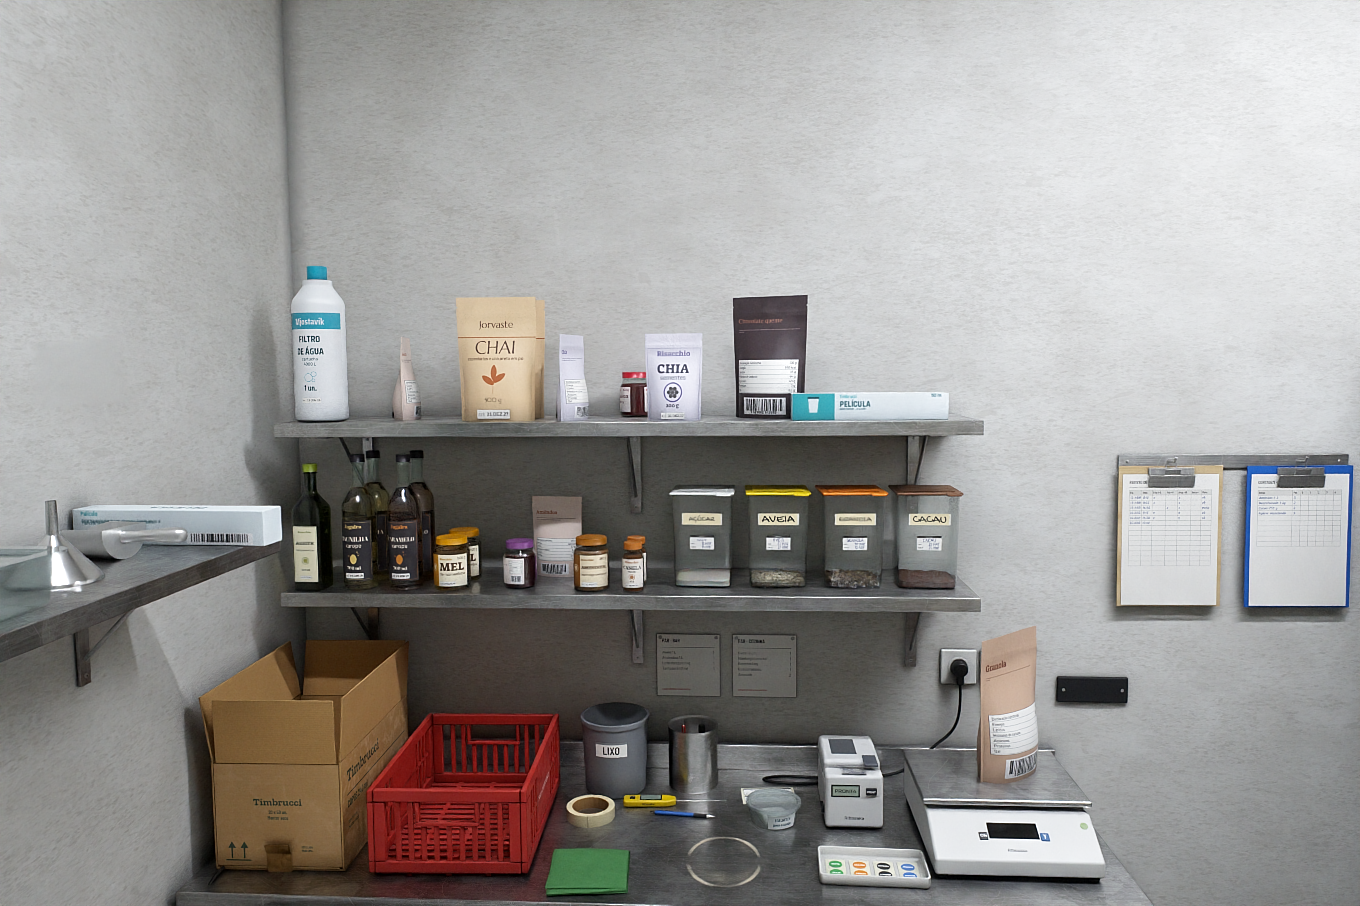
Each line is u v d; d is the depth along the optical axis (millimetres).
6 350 1374
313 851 1808
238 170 2011
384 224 2229
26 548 1411
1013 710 1919
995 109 2122
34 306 1429
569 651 2283
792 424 1925
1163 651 2194
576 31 2166
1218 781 2210
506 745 2167
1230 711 2195
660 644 2263
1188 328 2133
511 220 2209
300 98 2218
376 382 2260
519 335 2002
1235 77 2085
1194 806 2218
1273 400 2134
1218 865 2225
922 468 2195
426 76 2195
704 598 1965
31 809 1420
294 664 2171
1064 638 2206
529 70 2180
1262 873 2220
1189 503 2146
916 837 1926
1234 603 2175
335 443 2278
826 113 2146
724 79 2154
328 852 1807
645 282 2201
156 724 1724
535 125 2189
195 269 1851
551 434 1958
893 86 2132
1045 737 2227
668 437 2227
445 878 1784
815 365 2192
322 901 1728
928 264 2158
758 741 2271
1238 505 2157
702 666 2261
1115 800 2228
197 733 1854
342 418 2039
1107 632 2198
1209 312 2128
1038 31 2103
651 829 1968
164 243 1752
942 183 2142
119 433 1623
